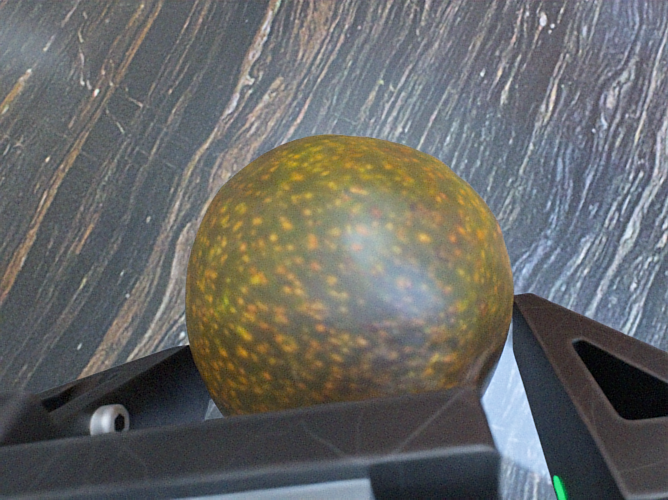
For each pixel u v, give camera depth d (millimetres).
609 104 438
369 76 452
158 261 426
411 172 78
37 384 410
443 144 437
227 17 469
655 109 436
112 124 452
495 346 83
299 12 467
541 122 438
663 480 57
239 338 75
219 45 464
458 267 71
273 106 450
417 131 440
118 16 474
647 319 402
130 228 433
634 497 56
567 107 439
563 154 431
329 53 458
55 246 432
